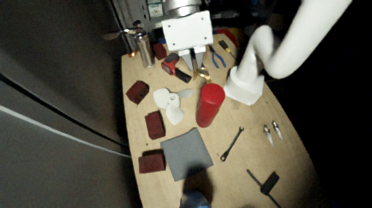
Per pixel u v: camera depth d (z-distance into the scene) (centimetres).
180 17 22.2
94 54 39.7
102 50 48.1
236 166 37.8
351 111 113.4
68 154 18.4
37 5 15.3
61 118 18.3
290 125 42.9
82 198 17.4
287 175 34.4
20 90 11.9
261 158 38.2
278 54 21.3
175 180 36.1
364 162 96.3
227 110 47.5
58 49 21.1
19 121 11.0
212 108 27.1
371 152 93.1
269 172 35.7
